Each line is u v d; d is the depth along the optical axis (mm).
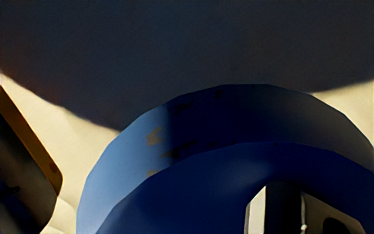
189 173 147
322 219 134
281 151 148
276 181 146
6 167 290
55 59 310
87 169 351
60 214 371
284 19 294
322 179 151
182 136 152
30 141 308
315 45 302
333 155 150
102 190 158
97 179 165
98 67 312
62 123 333
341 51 303
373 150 169
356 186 153
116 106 326
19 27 301
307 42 301
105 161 165
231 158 147
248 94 162
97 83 318
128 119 330
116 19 297
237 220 153
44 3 293
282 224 139
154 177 148
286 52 304
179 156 148
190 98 163
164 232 153
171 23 297
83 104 326
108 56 309
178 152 149
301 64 308
